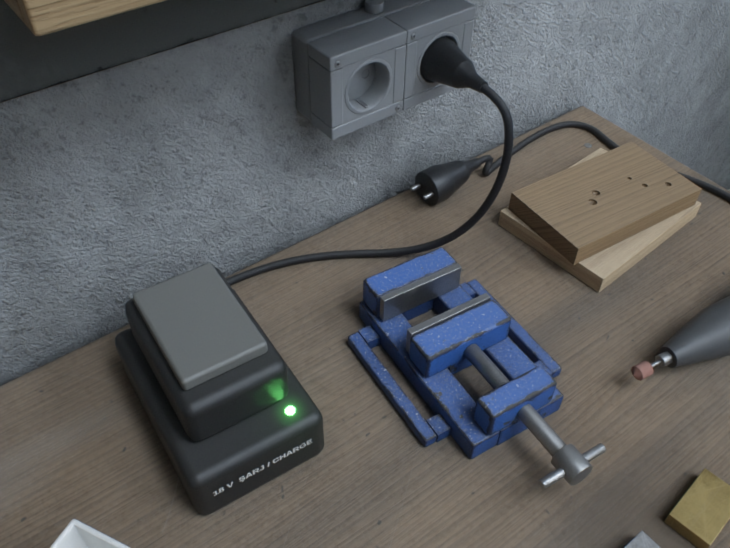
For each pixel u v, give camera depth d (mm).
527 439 535
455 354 544
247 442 473
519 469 517
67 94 468
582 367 582
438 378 548
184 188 573
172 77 507
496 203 725
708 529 475
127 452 522
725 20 975
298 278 647
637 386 570
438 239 648
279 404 494
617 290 643
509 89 763
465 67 562
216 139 564
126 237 566
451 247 679
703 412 553
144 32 435
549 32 748
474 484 509
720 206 726
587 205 666
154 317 480
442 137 741
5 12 381
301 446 496
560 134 811
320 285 642
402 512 493
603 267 637
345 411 550
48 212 510
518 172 761
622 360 588
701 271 661
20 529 481
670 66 956
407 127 697
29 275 531
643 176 697
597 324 614
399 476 512
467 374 576
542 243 666
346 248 676
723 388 569
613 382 572
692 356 558
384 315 579
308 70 551
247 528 484
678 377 576
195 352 460
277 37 542
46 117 468
